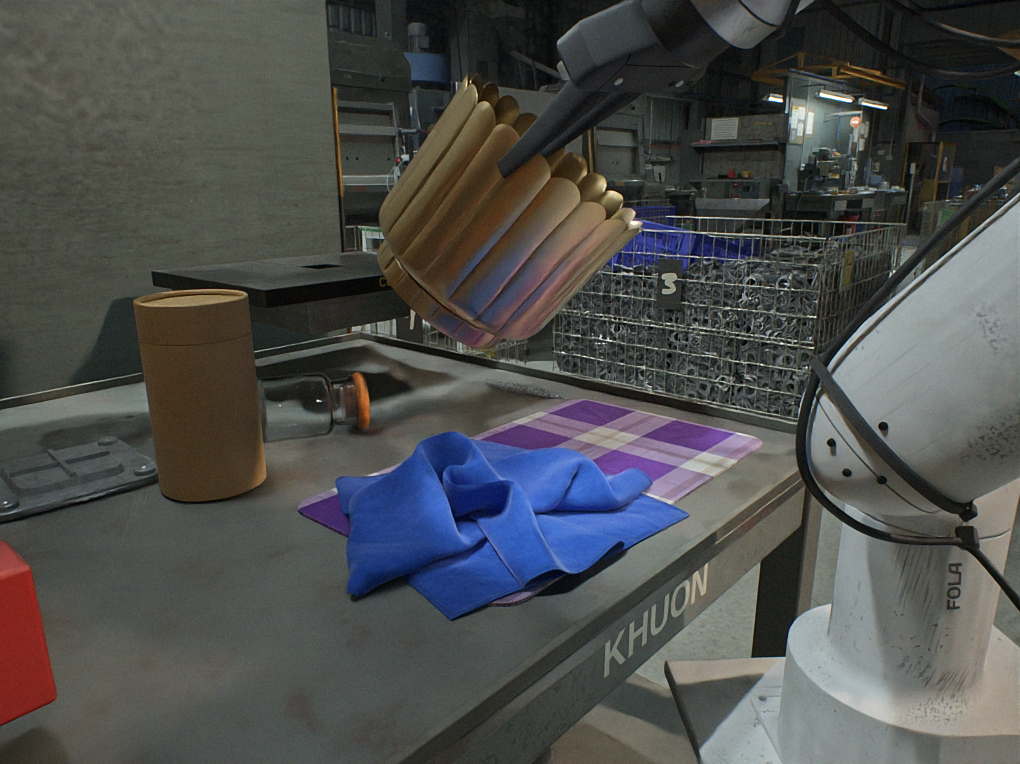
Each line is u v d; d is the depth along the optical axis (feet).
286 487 1.941
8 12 2.516
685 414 2.515
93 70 2.737
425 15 28.826
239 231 3.272
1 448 2.236
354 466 2.079
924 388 0.888
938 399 0.879
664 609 1.608
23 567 0.962
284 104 3.321
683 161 43.977
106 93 2.782
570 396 2.729
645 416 2.472
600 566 1.538
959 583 1.232
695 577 1.700
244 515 1.781
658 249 10.795
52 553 1.605
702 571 1.727
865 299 10.159
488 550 1.582
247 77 3.173
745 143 24.960
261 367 3.176
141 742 1.065
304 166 3.451
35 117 2.629
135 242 2.956
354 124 18.724
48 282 2.754
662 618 1.613
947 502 0.929
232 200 3.223
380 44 18.870
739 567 1.898
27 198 2.656
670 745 2.565
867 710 1.291
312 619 1.359
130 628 1.336
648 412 2.539
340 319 2.717
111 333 2.952
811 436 1.031
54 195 2.717
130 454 2.108
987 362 0.836
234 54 3.113
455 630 1.324
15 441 2.295
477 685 1.180
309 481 1.978
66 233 2.768
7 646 0.963
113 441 2.187
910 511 0.983
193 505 1.837
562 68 1.459
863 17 45.095
